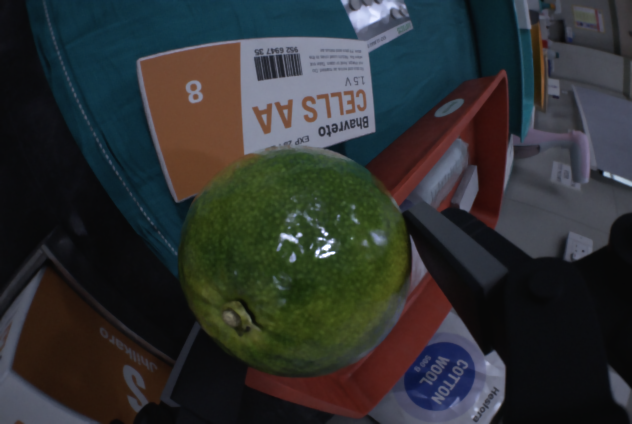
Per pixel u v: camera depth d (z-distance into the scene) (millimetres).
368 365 315
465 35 273
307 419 256
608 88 1107
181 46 93
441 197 324
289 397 127
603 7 701
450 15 234
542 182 648
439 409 283
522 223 564
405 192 135
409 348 317
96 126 80
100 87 75
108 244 98
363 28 158
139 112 92
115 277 104
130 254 108
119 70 78
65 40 52
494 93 281
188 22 90
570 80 1468
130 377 78
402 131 225
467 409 267
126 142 92
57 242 69
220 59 82
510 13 215
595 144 591
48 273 64
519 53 243
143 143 98
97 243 94
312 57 107
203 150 91
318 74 113
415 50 205
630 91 865
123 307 101
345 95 128
